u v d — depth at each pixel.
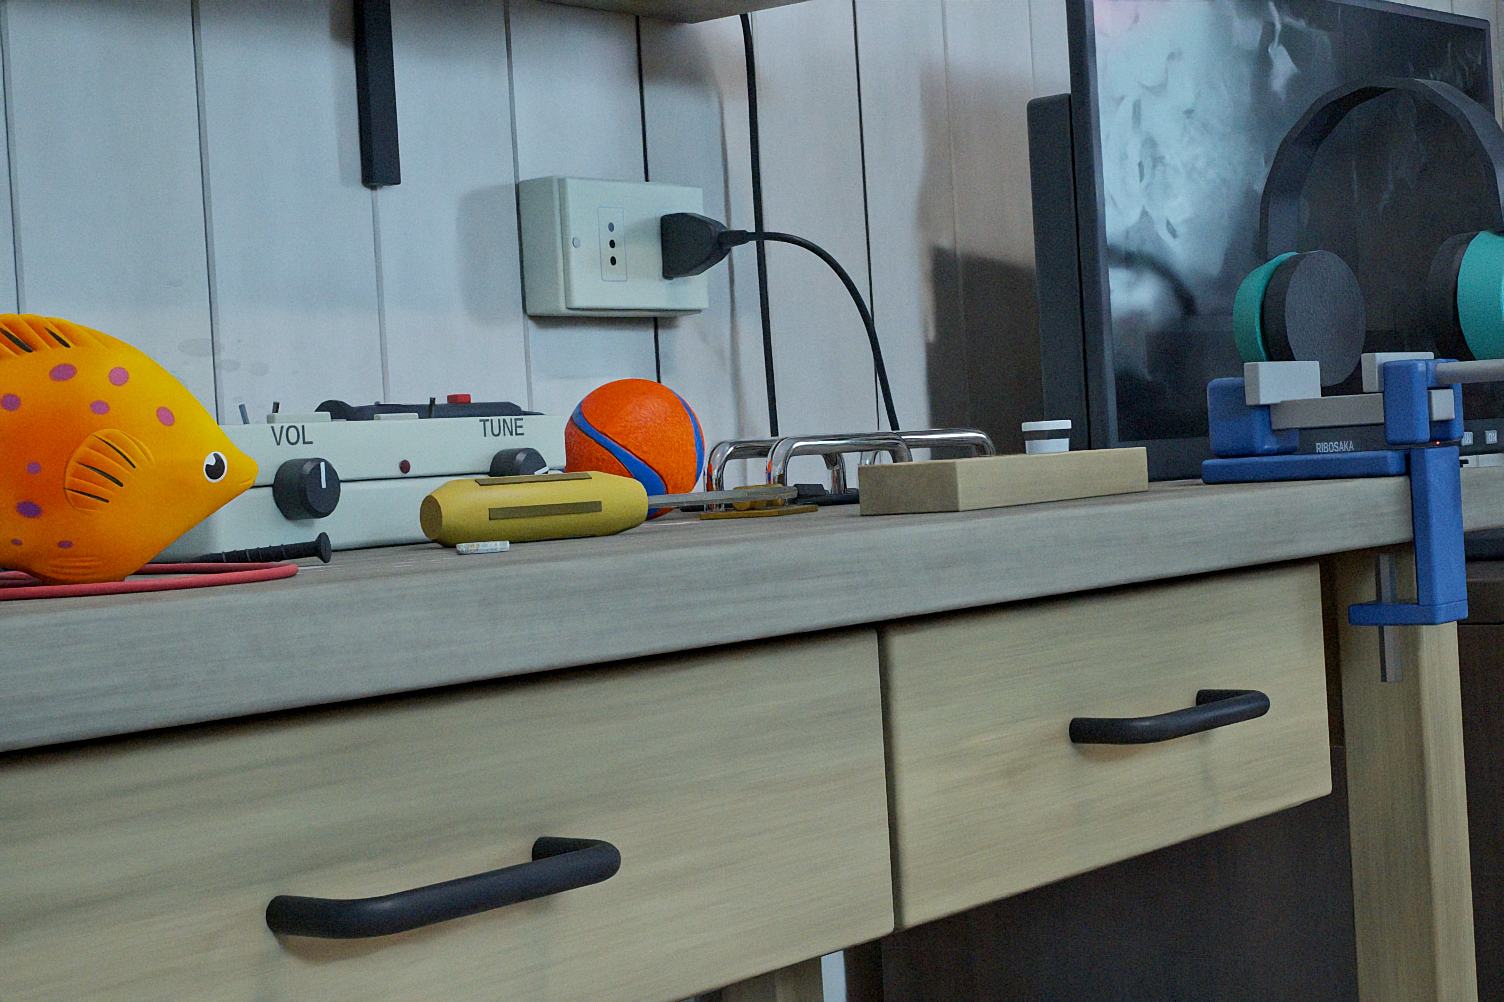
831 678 0.857
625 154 1.515
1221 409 1.214
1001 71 1.841
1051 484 1.064
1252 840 1.445
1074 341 1.597
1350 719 1.259
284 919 0.658
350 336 1.337
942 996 1.580
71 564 0.695
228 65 1.279
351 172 1.342
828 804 0.853
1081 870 0.978
